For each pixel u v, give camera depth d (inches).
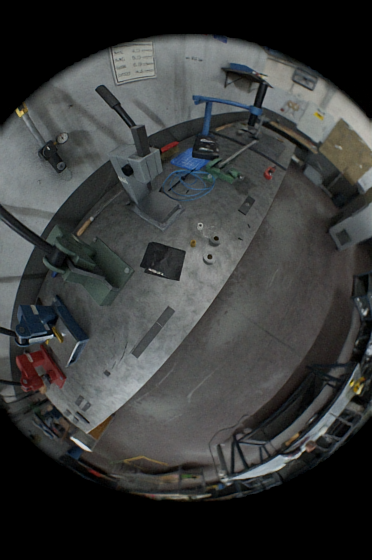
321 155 49.42
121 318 16.39
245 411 37.59
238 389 41.41
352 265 56.19
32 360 9.10
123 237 18.92
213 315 49.03
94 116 7.32
